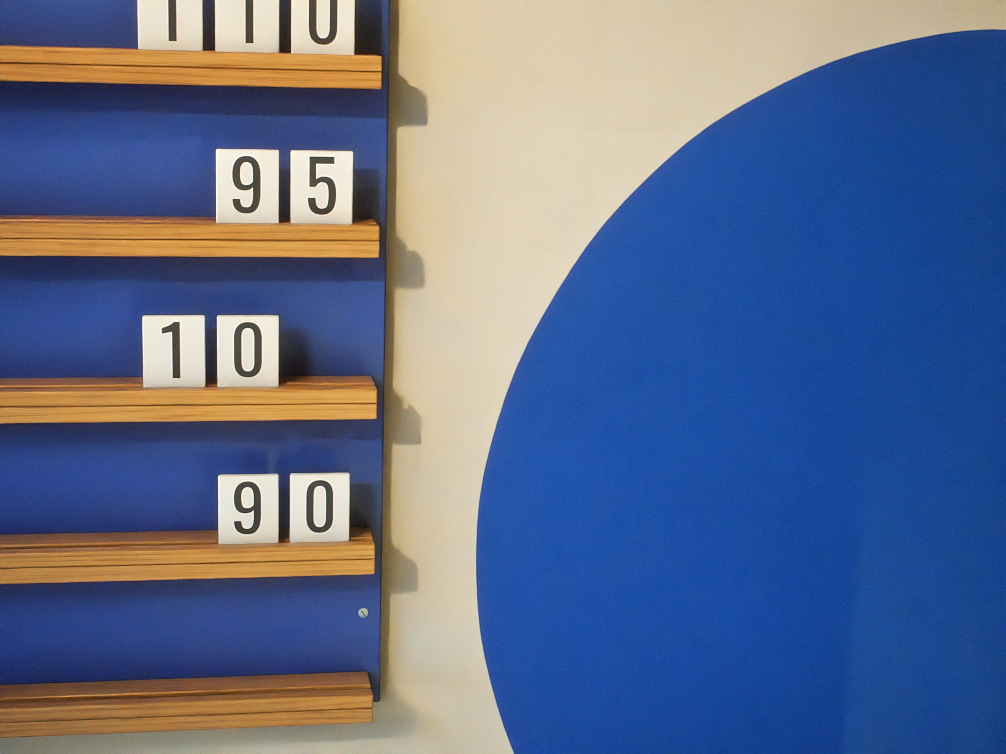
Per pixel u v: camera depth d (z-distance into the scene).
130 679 1.244
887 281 1.294
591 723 1.332
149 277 1.182
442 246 1.227
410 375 1.244
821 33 1.242
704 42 1.228
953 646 1.374
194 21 1.117
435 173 1.215
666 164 1.243
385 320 1.232
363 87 1.133
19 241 1.115
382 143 1.190
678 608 1.323
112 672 1.240
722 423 1.295
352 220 1.165
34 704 1.193
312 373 1.218
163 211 1.174
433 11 1.189
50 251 1.120
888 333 1.303
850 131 1.262
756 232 1.267
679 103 1.235
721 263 1.267
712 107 1.240
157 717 1.205
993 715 1.395
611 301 1.258
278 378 1.180
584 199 1.238
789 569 1.333
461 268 1.233
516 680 1.312
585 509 1.291
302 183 1.153
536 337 1.254
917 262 1.295
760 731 1.360
